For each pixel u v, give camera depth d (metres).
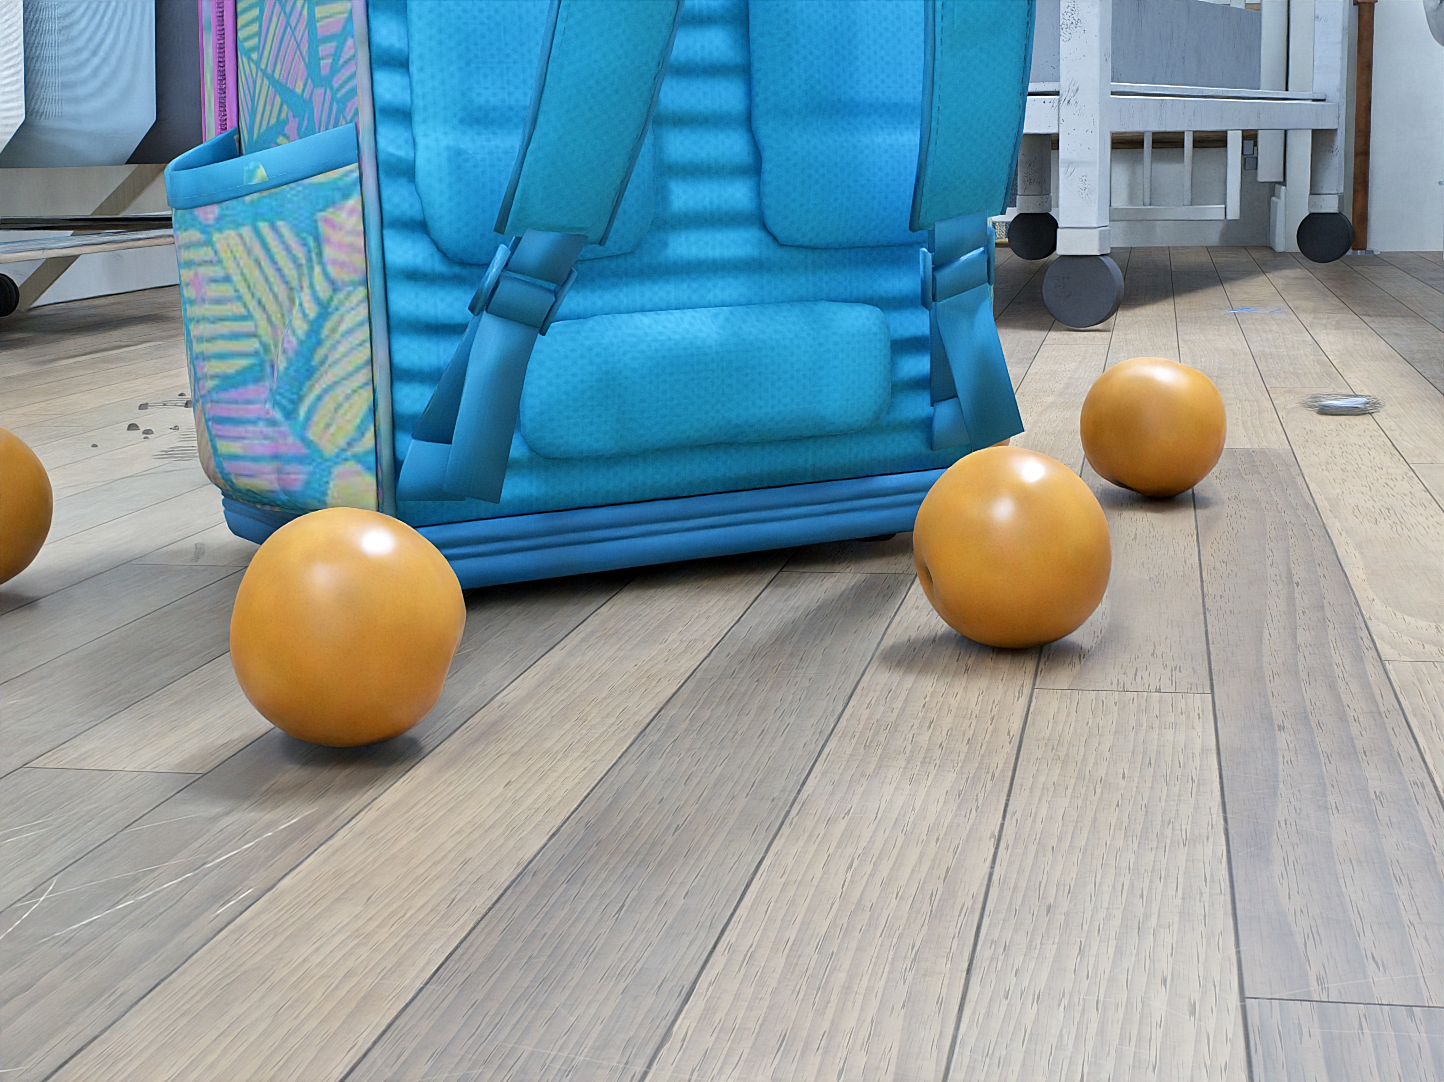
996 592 0.766
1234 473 1.198
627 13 0.779
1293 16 3.297
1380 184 3.315
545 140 0.785
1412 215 3.314
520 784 0.640
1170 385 1.089
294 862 0.573
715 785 0.636
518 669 0.779
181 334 2.196
